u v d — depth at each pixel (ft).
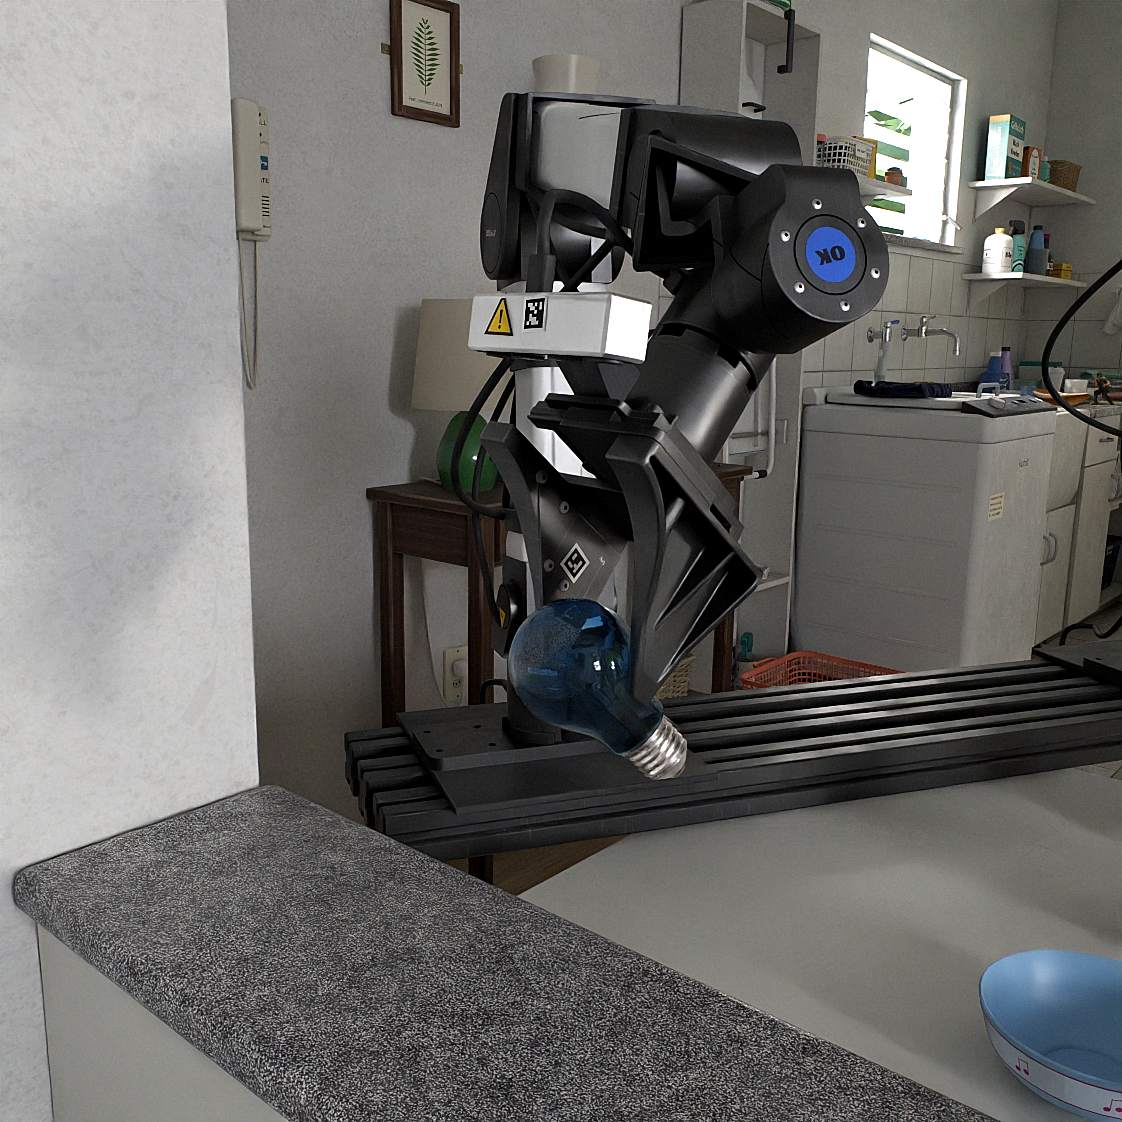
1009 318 15.377
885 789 2.836
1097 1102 1.574
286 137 6.297
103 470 2.016
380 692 7.446
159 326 2.059
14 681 1.947
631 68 8.508
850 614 10.555
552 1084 1.434
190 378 2.122
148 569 2.112
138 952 1.726
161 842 2.097
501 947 1.754
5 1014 2.020
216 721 2.275
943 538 9.846
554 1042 1.519
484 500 6.549
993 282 13.917
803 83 9.579
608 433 1.503
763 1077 1.454
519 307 1.518
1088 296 2.756
